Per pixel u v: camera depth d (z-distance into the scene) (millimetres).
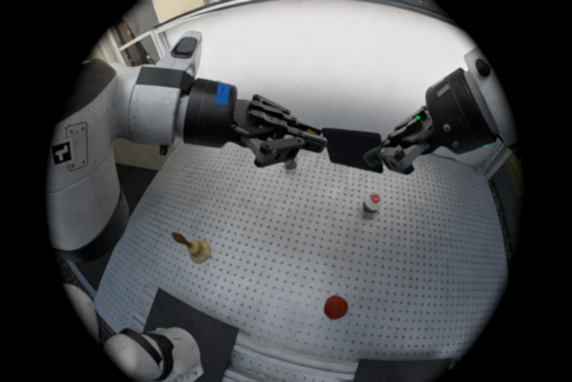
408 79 518
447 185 625
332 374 324
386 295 452
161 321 410
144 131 144
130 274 537
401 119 659
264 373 365
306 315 453
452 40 332
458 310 371
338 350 387
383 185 657
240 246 582
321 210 627
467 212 546
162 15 562
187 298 494
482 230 493
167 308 434
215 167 784
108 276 528
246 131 180
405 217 578
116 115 119
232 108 169
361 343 394
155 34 518
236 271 538
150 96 129
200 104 155
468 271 430
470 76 88
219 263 555
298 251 558
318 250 554
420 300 423
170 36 567
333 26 457
